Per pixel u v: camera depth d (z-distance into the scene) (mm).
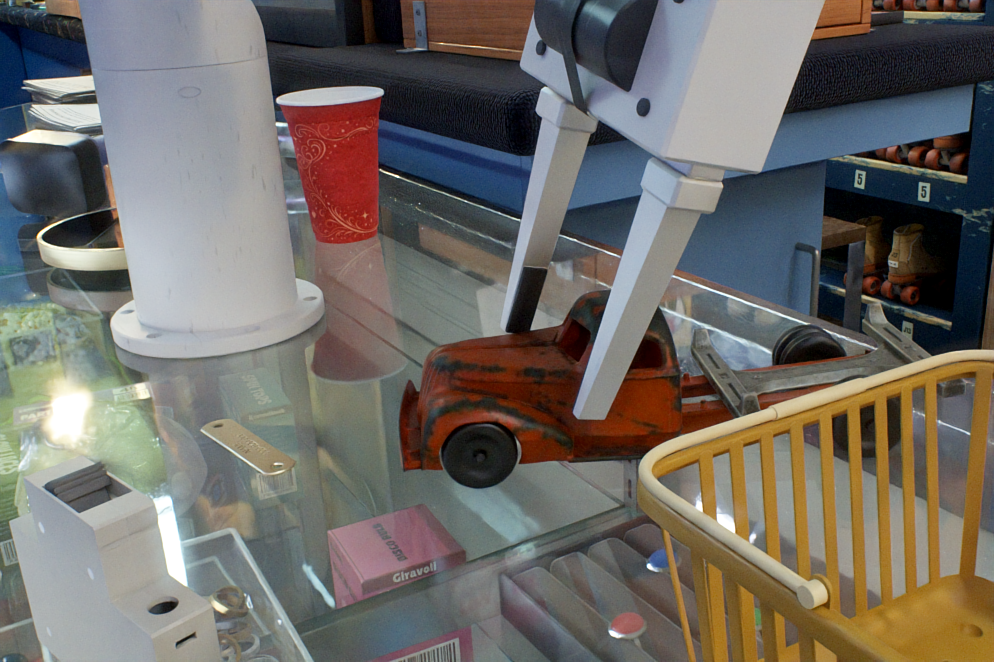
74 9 3063
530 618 542
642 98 343
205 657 274
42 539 301
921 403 485
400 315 1078
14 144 891
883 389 297
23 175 903
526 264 448
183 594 277
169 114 538
